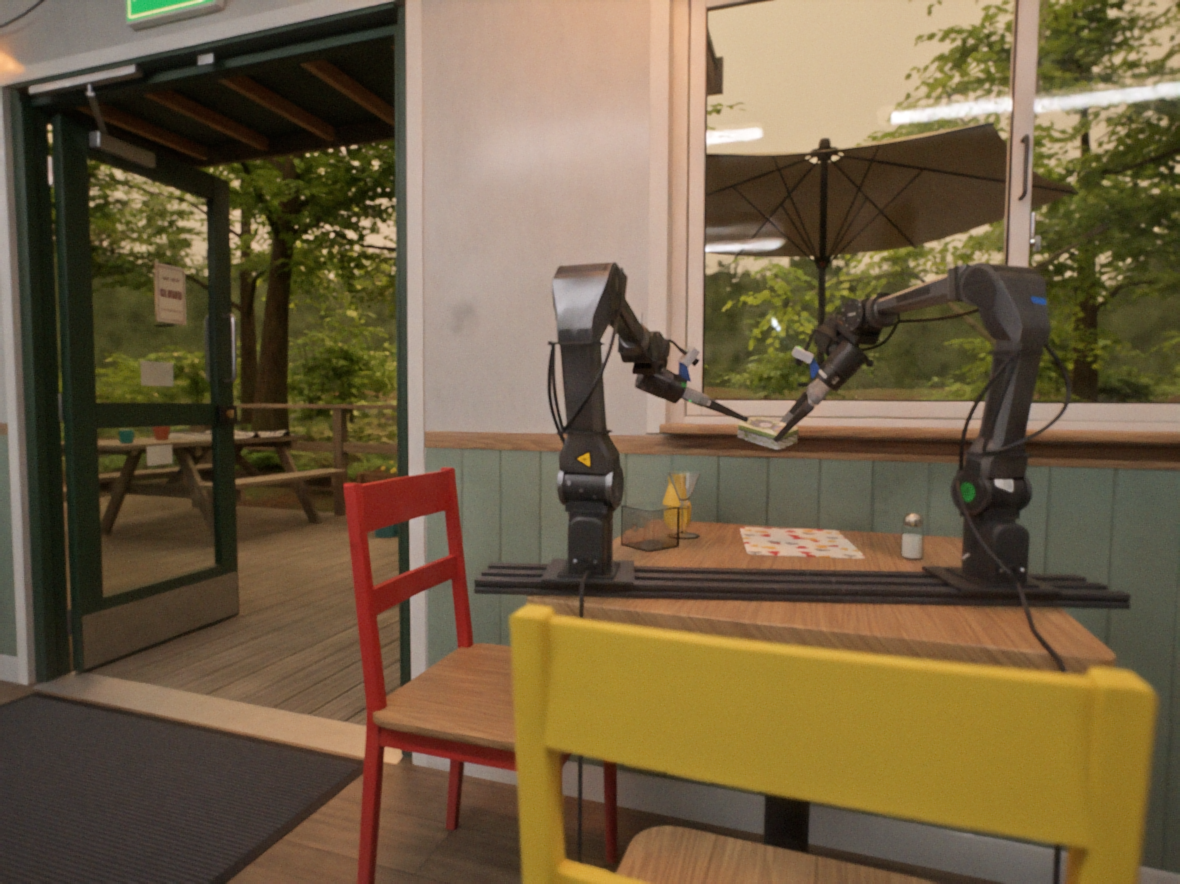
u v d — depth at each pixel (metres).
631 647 0.441
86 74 2.162
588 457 0.940
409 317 1.813
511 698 1.281
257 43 1.968
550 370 0.930
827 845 1.536
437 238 1.780
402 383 1.861
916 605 0.894
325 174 9.816
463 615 1.549
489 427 1.761
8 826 1.597
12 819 1.620
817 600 0.907
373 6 1.808
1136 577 1.317
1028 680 0.366
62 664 2.471
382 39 1.881
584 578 0.886
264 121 3.160
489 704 1.255
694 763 0.429
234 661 2.634
